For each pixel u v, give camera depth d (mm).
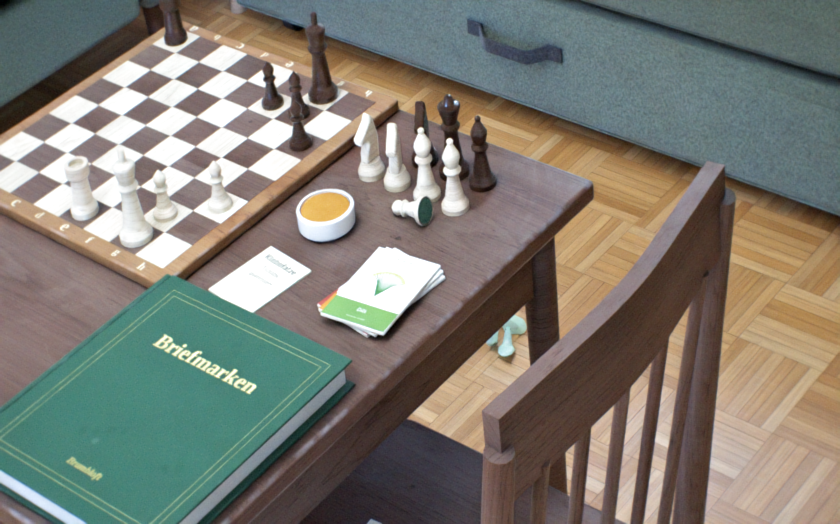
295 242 1954
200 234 1960
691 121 3200
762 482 2670
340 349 1796
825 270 3055
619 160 3397
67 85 3886
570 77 3356
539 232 1917
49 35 3583
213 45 2298
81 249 1978
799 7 2934
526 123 3540
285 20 3864
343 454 1806
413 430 2095
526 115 3564
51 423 1711
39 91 3880
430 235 1933
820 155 3038
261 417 1681
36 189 2074
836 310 2967
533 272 2006
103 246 1966
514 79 3461
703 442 1774
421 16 3560
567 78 3362
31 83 3577
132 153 2112
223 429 1674
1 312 1916
